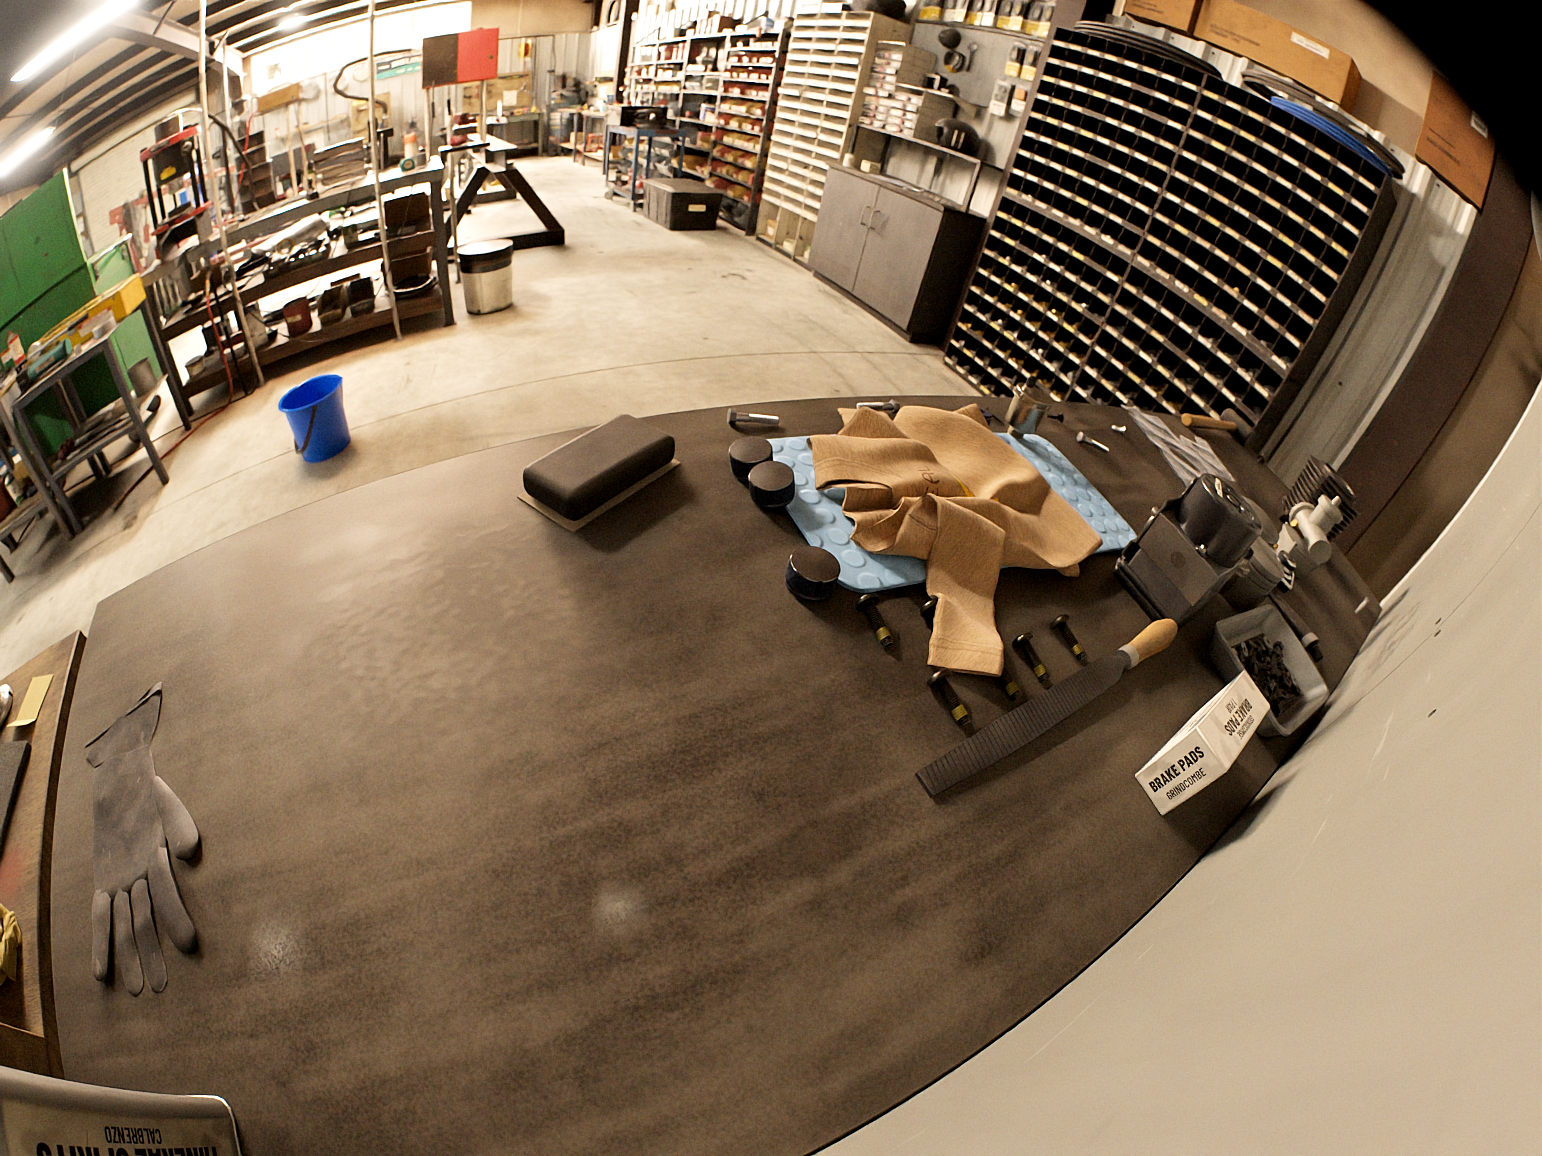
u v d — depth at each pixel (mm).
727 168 3712
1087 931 329
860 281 2954
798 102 2653
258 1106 212
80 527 1514
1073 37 1016
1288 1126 63
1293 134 577
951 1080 265
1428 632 268
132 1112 130
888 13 1683
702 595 424
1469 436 721
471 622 387
